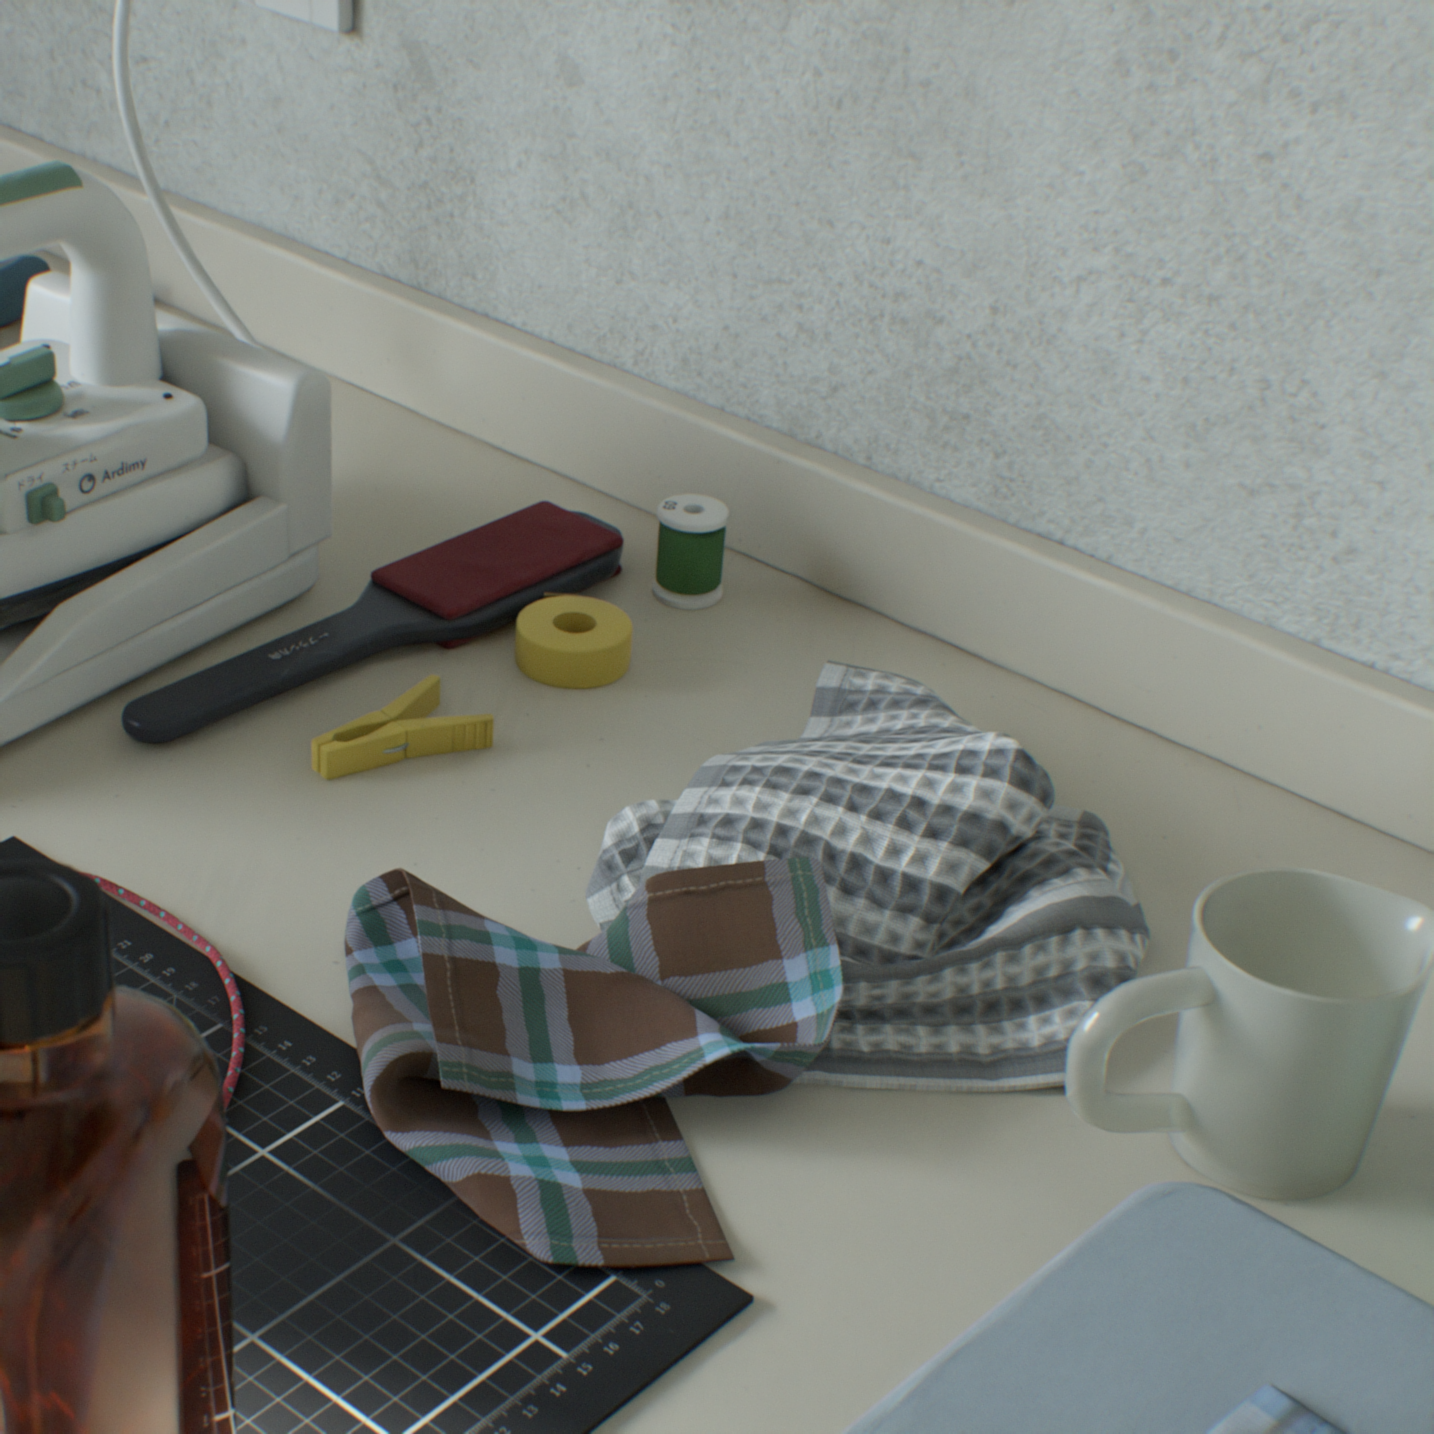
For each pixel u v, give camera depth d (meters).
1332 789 0.871
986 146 0.888
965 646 0.958
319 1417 0.629
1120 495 0.904
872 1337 0.661
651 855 0.794
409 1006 0.753
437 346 1.095
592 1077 0.728
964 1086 0.743
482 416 1.092
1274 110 0.810
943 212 0.911
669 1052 0.728
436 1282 0.669
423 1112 0.717
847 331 0.960
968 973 0.766
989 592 0.940
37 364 0.915
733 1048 0.713
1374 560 0.846
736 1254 0.685
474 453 1.091
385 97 1.083
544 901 0.818
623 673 0.937
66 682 0.888
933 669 0.949
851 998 0.766
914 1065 0.750
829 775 0.804
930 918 0.783
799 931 0.757
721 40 0.949
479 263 1.082
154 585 0.904
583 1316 0.660
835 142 0.931
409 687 0.927
